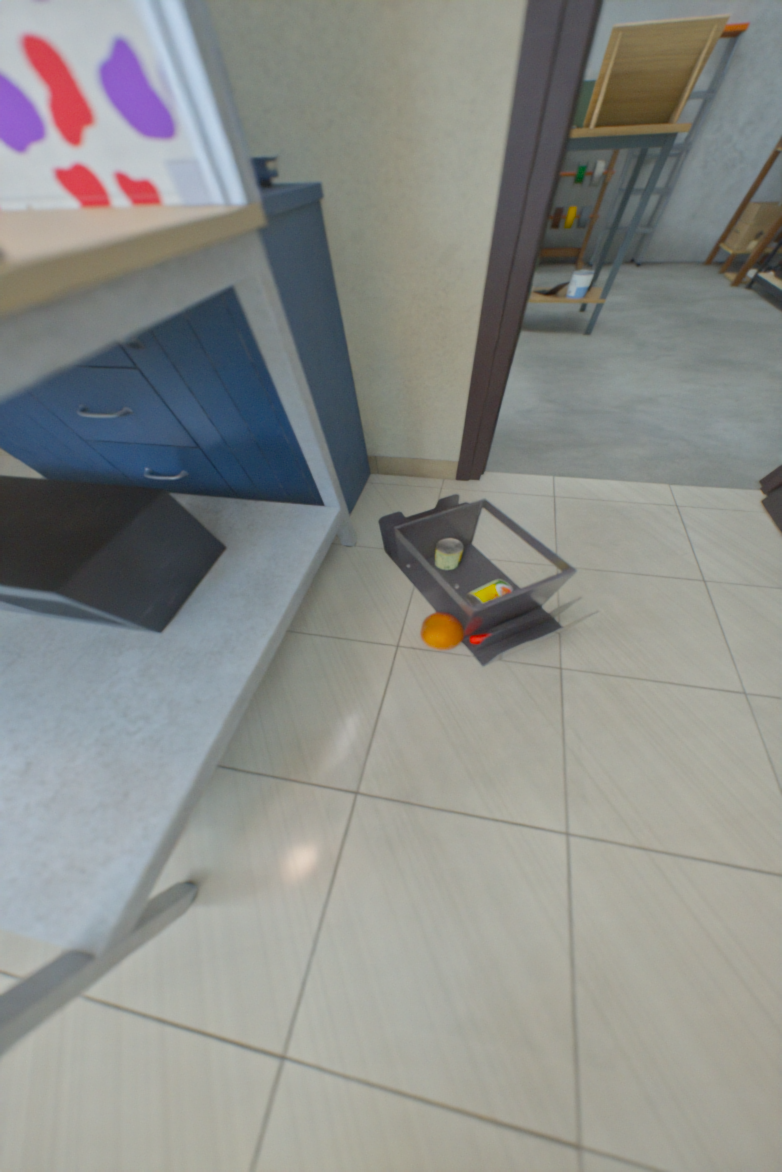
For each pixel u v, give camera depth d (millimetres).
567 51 465
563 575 698
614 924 546
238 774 695
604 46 2284
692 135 2549
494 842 614
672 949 528
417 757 703
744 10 2109
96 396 820
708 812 631
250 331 619
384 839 622
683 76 1326
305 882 590
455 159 567
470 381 906
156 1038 491
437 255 684
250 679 614
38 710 583
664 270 3015
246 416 806
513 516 1137
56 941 410
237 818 649
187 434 893
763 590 925
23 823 484
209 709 574
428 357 874
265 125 565
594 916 553
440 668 820
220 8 475
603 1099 448
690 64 1294
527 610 871
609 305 2466
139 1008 509
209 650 642
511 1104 448
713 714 735
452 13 453
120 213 368
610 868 588
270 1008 505
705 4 2111
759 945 527
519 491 1216
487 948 535
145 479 1119
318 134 565
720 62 2262
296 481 1005
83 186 409
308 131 563
